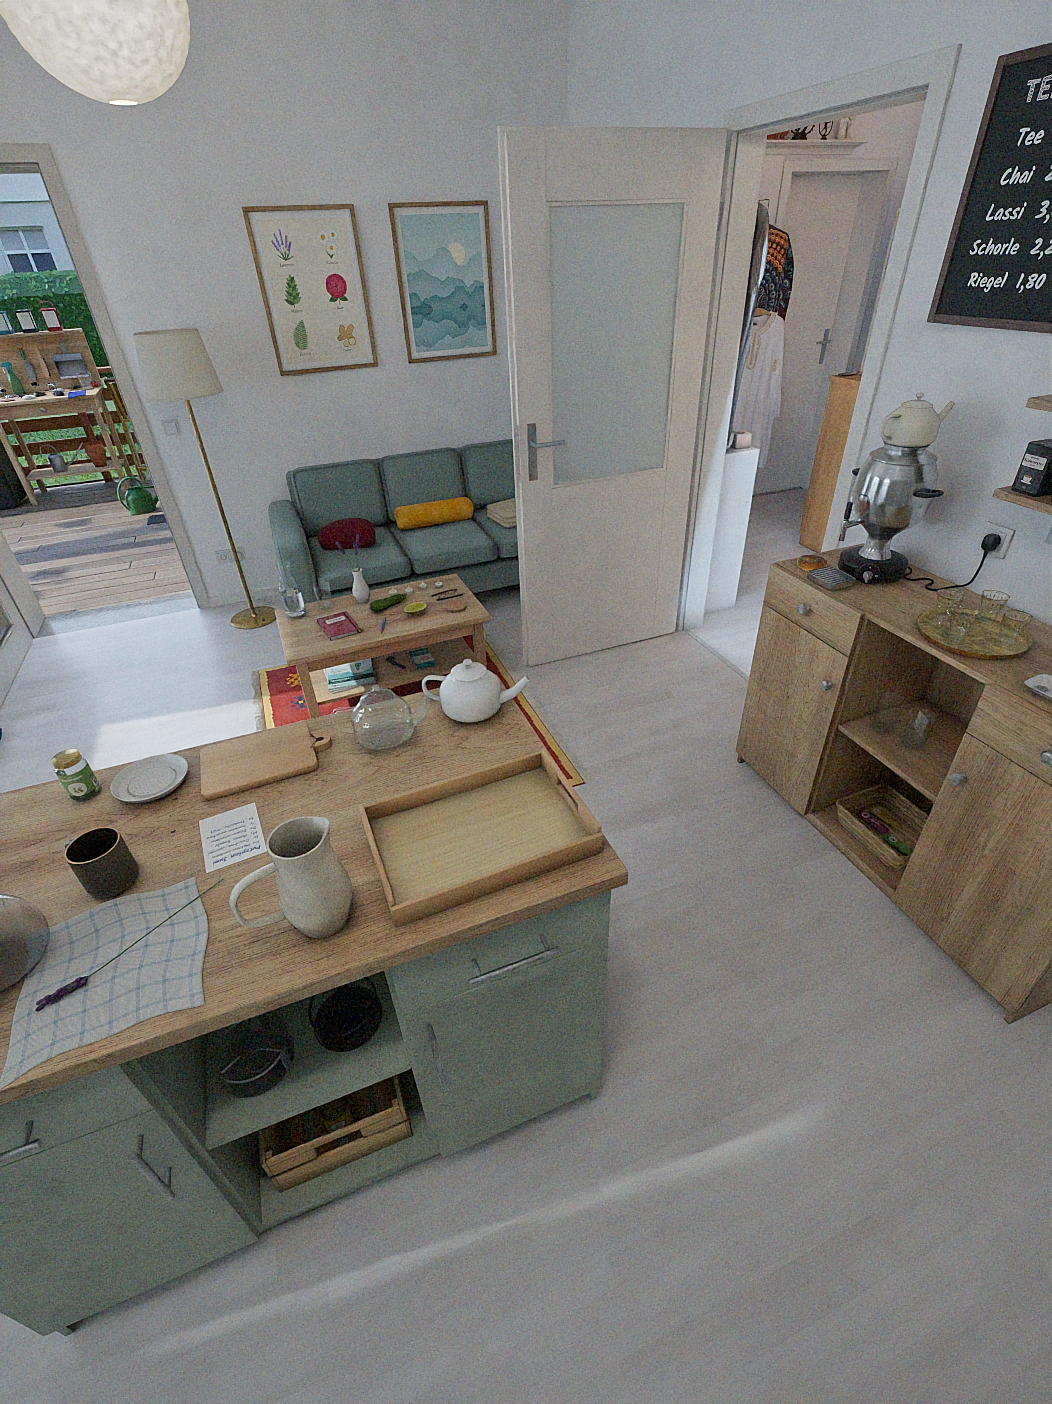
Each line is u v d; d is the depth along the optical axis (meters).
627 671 3.322
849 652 1.975
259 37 2.909
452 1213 1.488
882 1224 1.441
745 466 3.354
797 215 4.387
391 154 3.288
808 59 2.085
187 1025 0.936
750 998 1.878
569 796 1.290
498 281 3.761
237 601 4.164
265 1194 1.439
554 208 2.353
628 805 2.537
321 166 3.215
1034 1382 1.237
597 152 2.296
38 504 6.036
